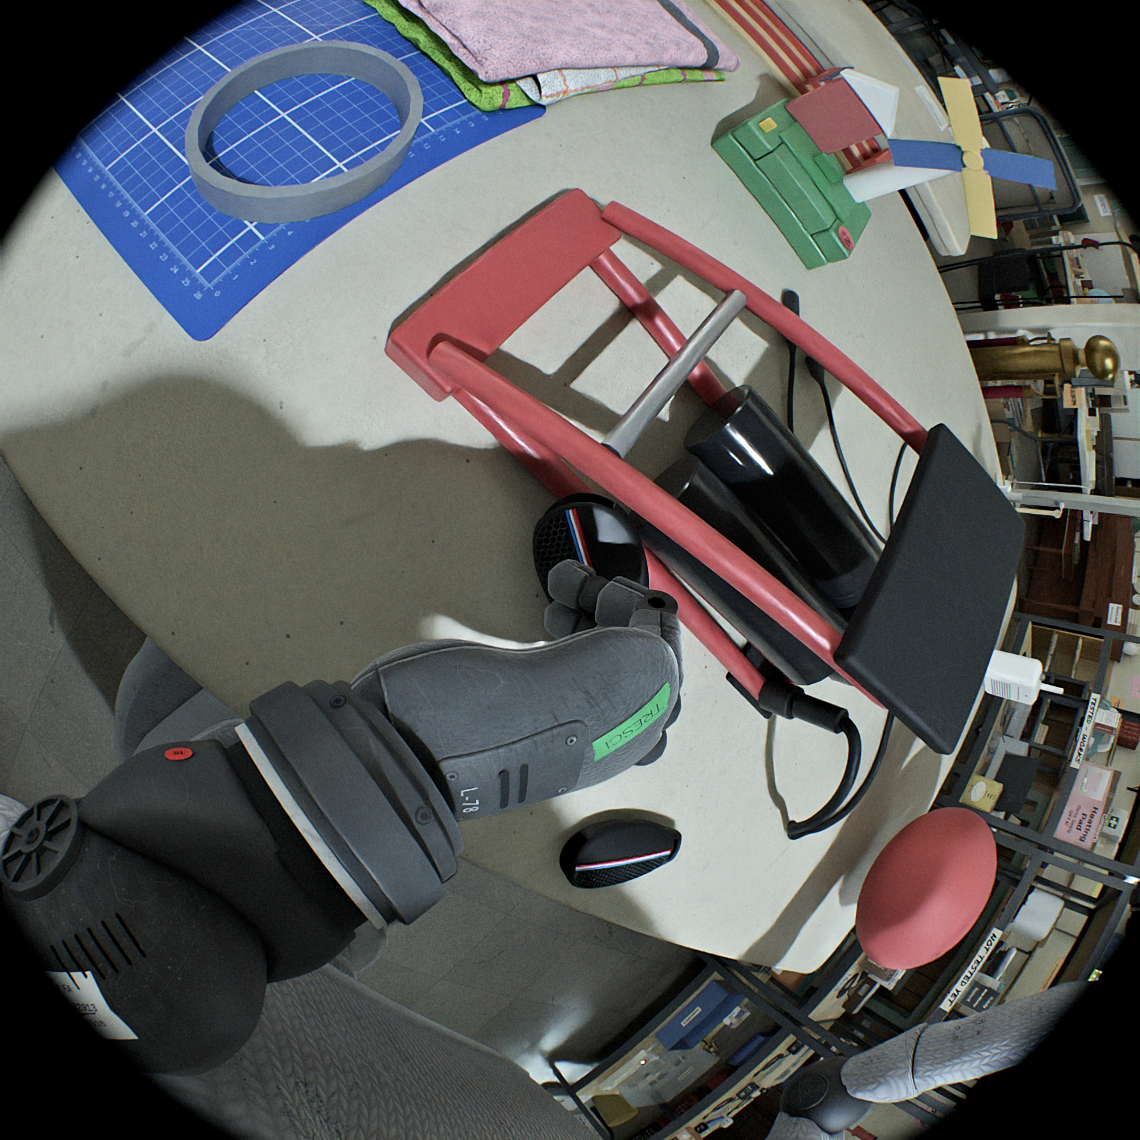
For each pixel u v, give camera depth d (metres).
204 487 0.163
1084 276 2.106
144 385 0.142
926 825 0.416
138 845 0.059
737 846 0.345
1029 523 3.157
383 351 0.190
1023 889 0.888
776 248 0.288
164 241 0.129
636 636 0.134
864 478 0.358
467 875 1.062
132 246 0.121
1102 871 1.584
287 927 0.079
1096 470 1.765
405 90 0.147
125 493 0.145
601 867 0.258
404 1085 0.147
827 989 1.119
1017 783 1.283
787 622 0.167
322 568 0.191
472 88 0.169
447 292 0.178
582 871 0.253
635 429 0.171
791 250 0.296
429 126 0.173
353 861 0.080
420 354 0.177
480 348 0.188
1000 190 1.088
